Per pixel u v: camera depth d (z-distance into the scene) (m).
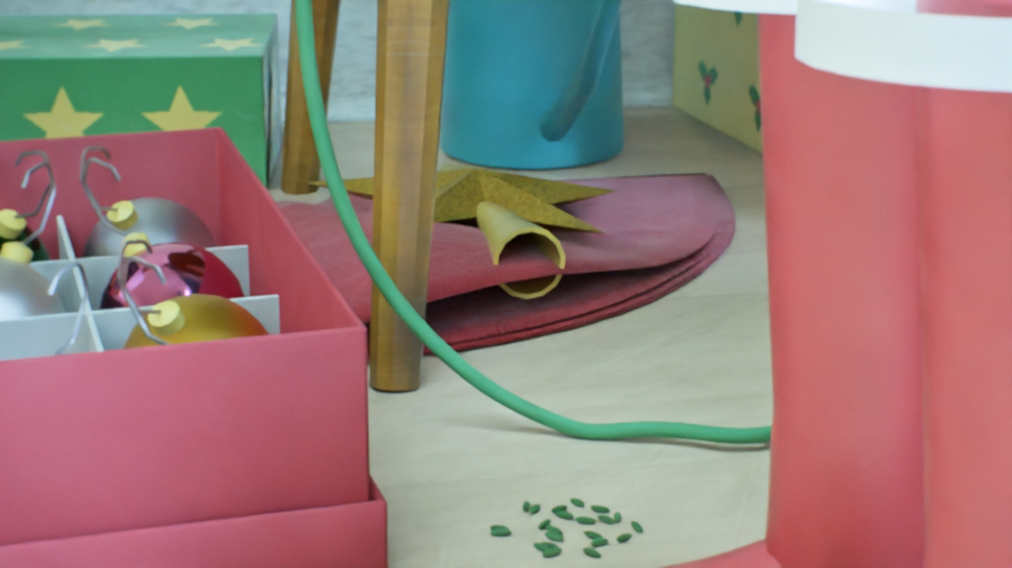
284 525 0.629
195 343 0.608
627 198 1.080
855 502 0.517
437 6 0.794
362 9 1.291
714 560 0.550
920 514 0.515
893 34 0.387
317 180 1.123
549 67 1.158
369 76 1.305
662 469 0.740
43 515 0.609
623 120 1.304
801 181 0.496
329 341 0.620
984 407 0.418
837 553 0.523
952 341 0.420
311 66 0.752
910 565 0.520
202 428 0.616
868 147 0.484
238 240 0.856
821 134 0.488
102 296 0.785
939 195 0.413
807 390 0.515
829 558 0.524
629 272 0.957
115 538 0.614
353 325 0.629
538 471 0.738
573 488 0.723
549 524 0.690
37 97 1.103
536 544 0.671
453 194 0.986
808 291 0.505
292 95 1.096
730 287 0.956
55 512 0.610
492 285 0.870
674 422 0.761
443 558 0.666
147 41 1.142
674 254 0.970
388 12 0.793
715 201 1.075
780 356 0.521
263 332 0.724
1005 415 0.416
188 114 1.110
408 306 0.769
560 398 0.811
